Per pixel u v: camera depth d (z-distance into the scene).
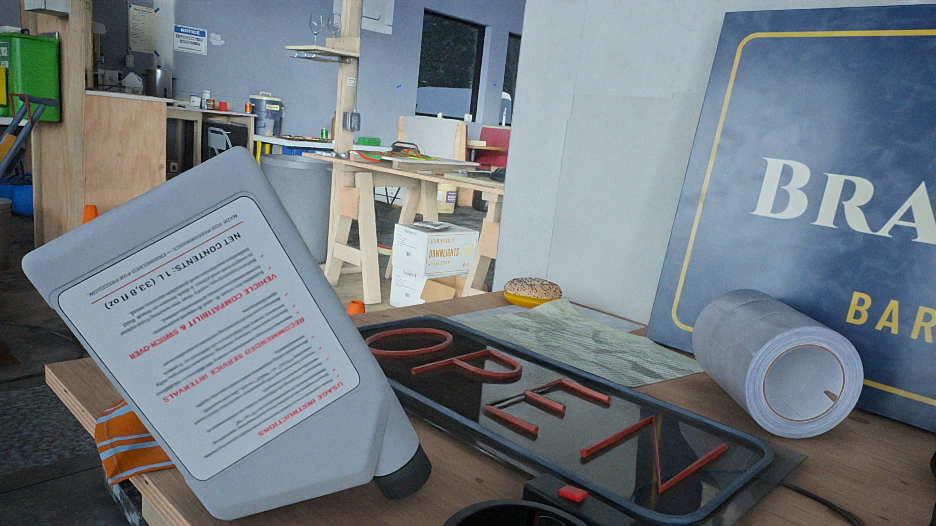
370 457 0.436
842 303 0.758
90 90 3.420
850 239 0.757
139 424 0.531
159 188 0.366
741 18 0.861
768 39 0.836
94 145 3.366
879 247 0.737
